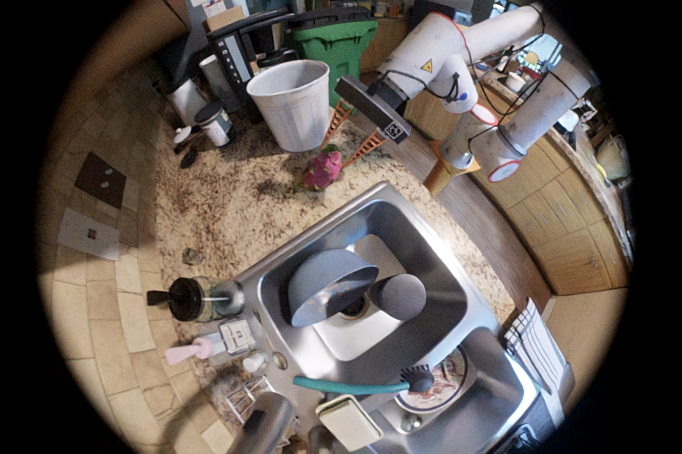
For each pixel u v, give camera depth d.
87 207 0.131
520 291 1.005
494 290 0.294
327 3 1.124
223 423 0.155
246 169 0.463
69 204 0.093
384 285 0.321
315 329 0.467
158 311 0.208
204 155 0.515
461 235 0.349
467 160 0.513
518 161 0.310
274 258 0.360
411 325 0.420
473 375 0.358
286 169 0.448
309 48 0.946
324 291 0.511
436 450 0.203
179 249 0.348
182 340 0.213
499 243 1.186
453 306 0.333
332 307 0.490
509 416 0.159
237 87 0.386
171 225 0.358
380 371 0.305
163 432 0.071
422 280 0.458
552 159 0.604
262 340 0.298
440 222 0.364
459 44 0.140
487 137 0.362
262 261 0.357
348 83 0.186
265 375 0.267
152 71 0.492
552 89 0.139
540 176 0.743
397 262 0.527
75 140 0.103
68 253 0.079
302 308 0.438
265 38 0.327
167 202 0.380
